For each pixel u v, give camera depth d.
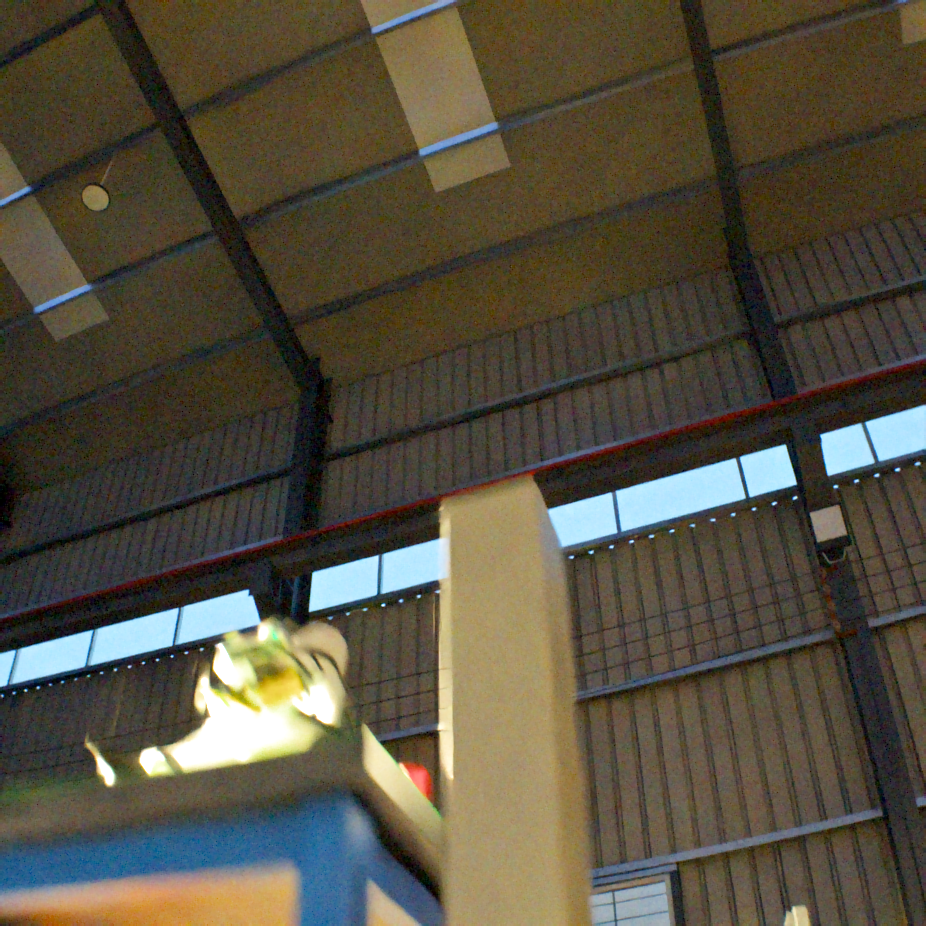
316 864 0.773
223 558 11.055
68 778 11.348
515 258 12.467
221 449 14.039
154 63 10.529
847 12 10.141
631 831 8.578
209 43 10.597
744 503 10.015
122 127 11.252
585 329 12.714
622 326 12.497
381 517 10.584
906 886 6.875
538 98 11.046
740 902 7.837
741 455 9.629
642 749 9.017
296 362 12.813
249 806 0.825
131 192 11.834
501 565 0.921
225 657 1.365
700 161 11.512
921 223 11.664
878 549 9.332
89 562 13.633
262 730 1.409
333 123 11.270
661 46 10.588
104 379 13.783
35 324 13.139
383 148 11.484
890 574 9.092
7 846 0.907
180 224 12.147
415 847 0.889
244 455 13.738
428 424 12.463
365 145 11.458
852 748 8.251
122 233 12.218
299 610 11.340
